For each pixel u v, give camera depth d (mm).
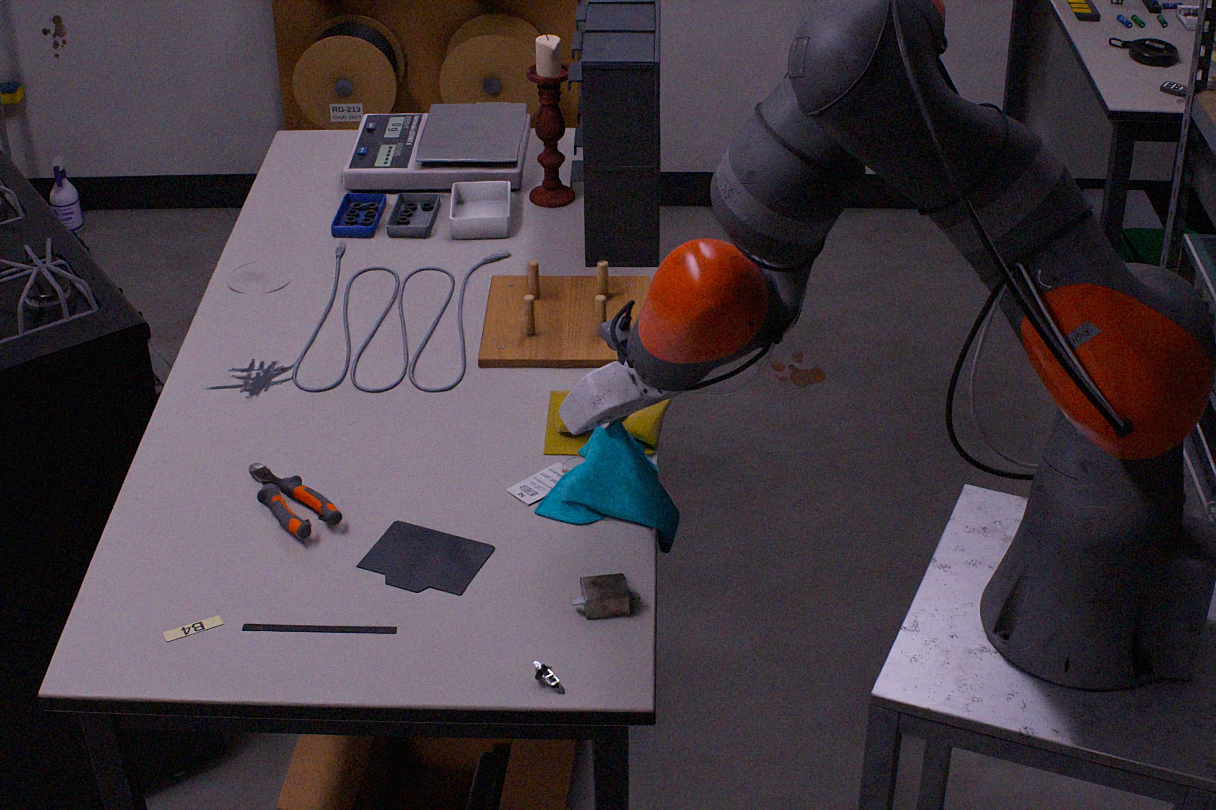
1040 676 1896
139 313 2685
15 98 4602
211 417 2384
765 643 3352
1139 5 3846
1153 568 1836
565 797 2734
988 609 1963
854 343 4253
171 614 2039
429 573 2100
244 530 2174
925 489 3758
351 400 2416
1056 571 1858
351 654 1983
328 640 2003
